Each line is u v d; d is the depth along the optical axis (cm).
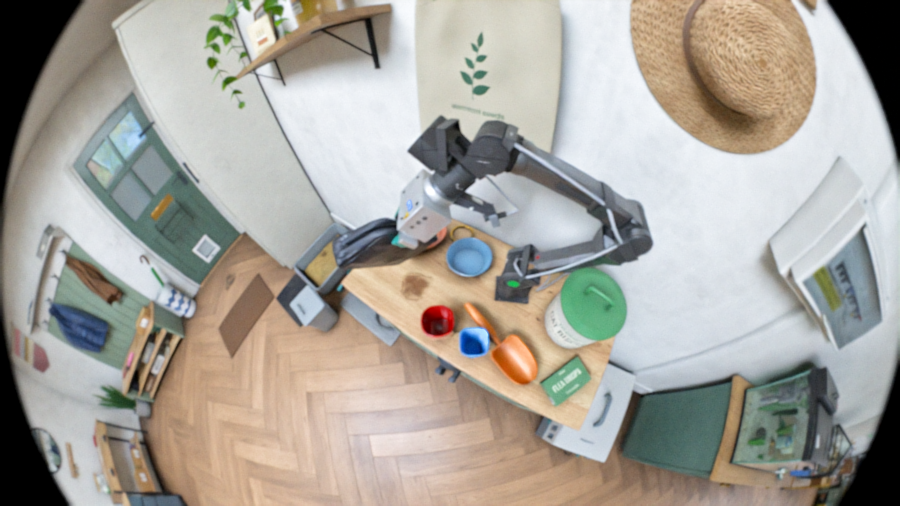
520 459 89.9
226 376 109.9
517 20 20.9
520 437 97.0
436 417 105.8
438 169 32.0
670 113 20.7
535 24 20.0
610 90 25.2
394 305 63.1
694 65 11.0
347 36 38.4
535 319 59.0
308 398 109.1
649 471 68.5
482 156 27.2
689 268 36.8
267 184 113.3
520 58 26.1
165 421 68.1
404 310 62.2
